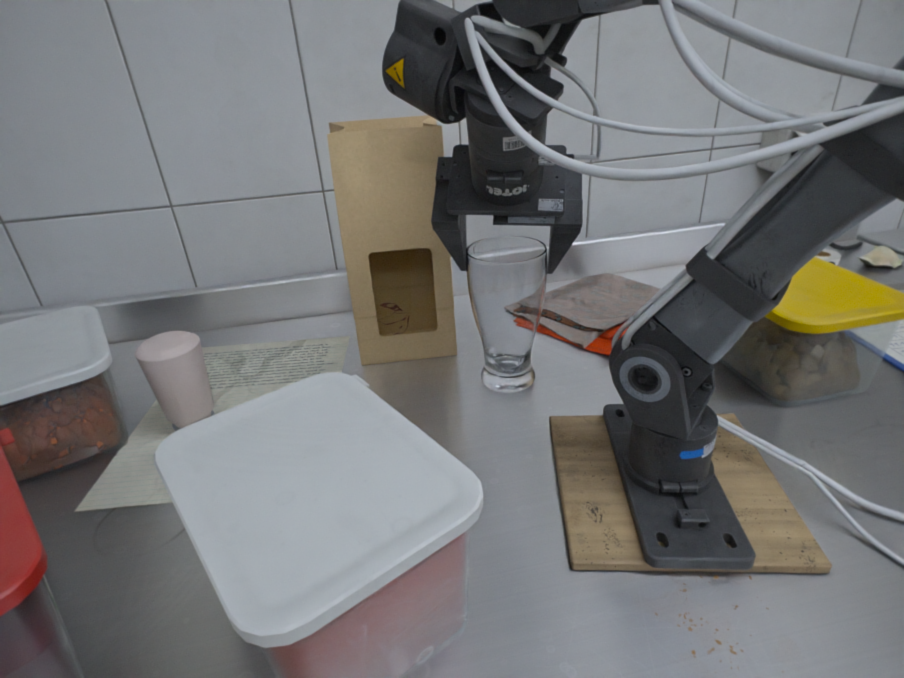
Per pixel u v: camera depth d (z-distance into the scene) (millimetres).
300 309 827
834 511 455
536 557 430
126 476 539
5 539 313
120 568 445
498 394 625
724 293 358
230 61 695
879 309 527
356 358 714
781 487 466
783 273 337
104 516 496
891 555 412
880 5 836
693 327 383
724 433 529
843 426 546
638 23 775
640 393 416
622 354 411
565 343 718
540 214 479
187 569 440
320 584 275
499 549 439
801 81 863
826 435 535
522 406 603
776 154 273
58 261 760
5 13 633
